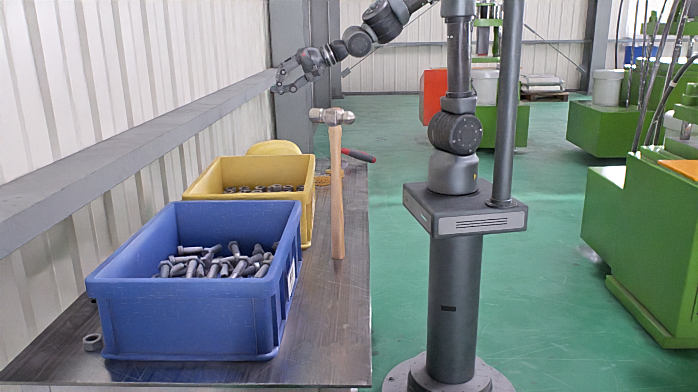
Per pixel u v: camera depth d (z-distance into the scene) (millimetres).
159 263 1117
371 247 3327
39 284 1277
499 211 1518
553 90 9337
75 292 1436
